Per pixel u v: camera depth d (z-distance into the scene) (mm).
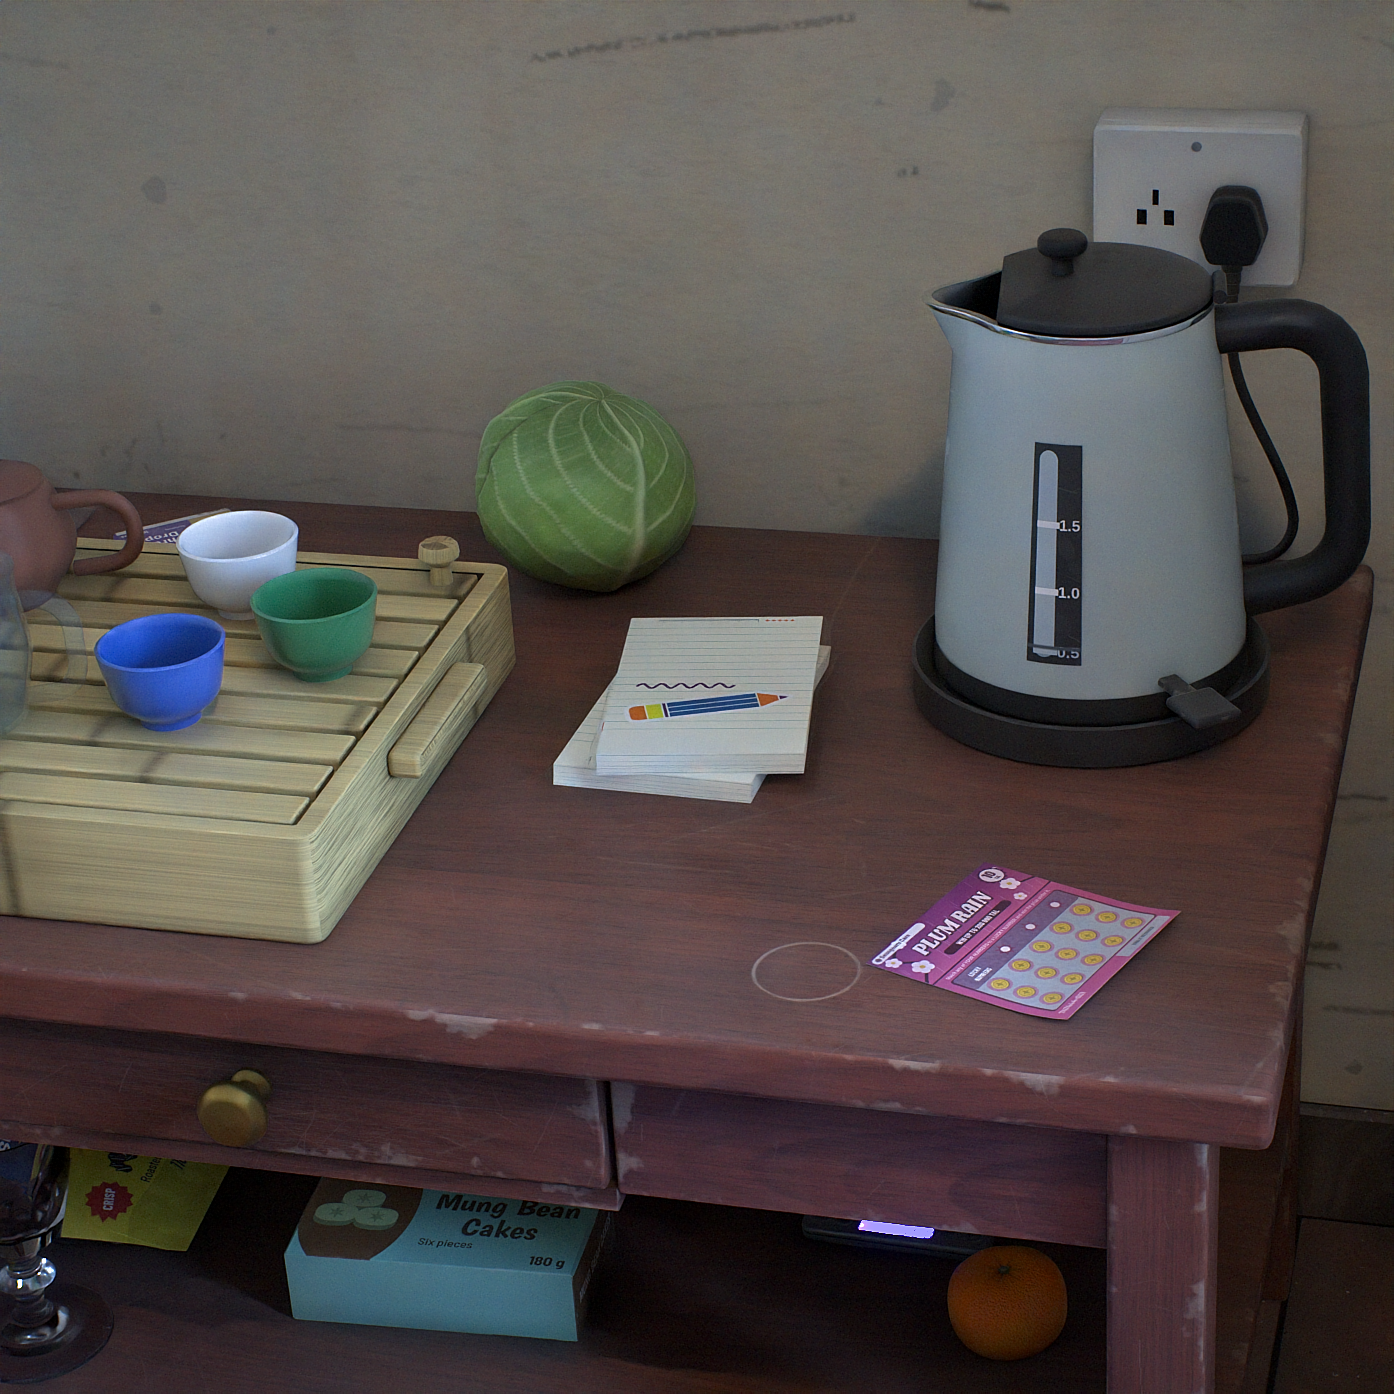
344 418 1908
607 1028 1379
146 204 1877
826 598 1743
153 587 1667
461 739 1611
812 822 1525
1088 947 1410
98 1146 1533
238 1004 1423
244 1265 1780
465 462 1901
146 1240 1767
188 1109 1499
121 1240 1769
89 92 1853
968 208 1745
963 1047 1348
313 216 1852
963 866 1481
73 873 1465
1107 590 1528
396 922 1465
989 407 1523
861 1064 1350
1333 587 1583
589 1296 1721
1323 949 1901
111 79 1845
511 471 1712
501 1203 1741
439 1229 1724
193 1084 1491
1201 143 1658
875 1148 1413
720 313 1813
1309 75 1663
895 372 1801
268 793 1469
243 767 1484
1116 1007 1368
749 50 1736
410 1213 1737
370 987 1416
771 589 1757
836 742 1595
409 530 1855
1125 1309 1401
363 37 1792
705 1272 1751
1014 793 1539
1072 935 1420
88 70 1846
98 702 1552
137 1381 1696
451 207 1826
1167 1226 1375
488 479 1729
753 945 1430
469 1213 1734
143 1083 1499
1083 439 1502
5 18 1845
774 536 1819
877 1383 1660
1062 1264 1739
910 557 1784
